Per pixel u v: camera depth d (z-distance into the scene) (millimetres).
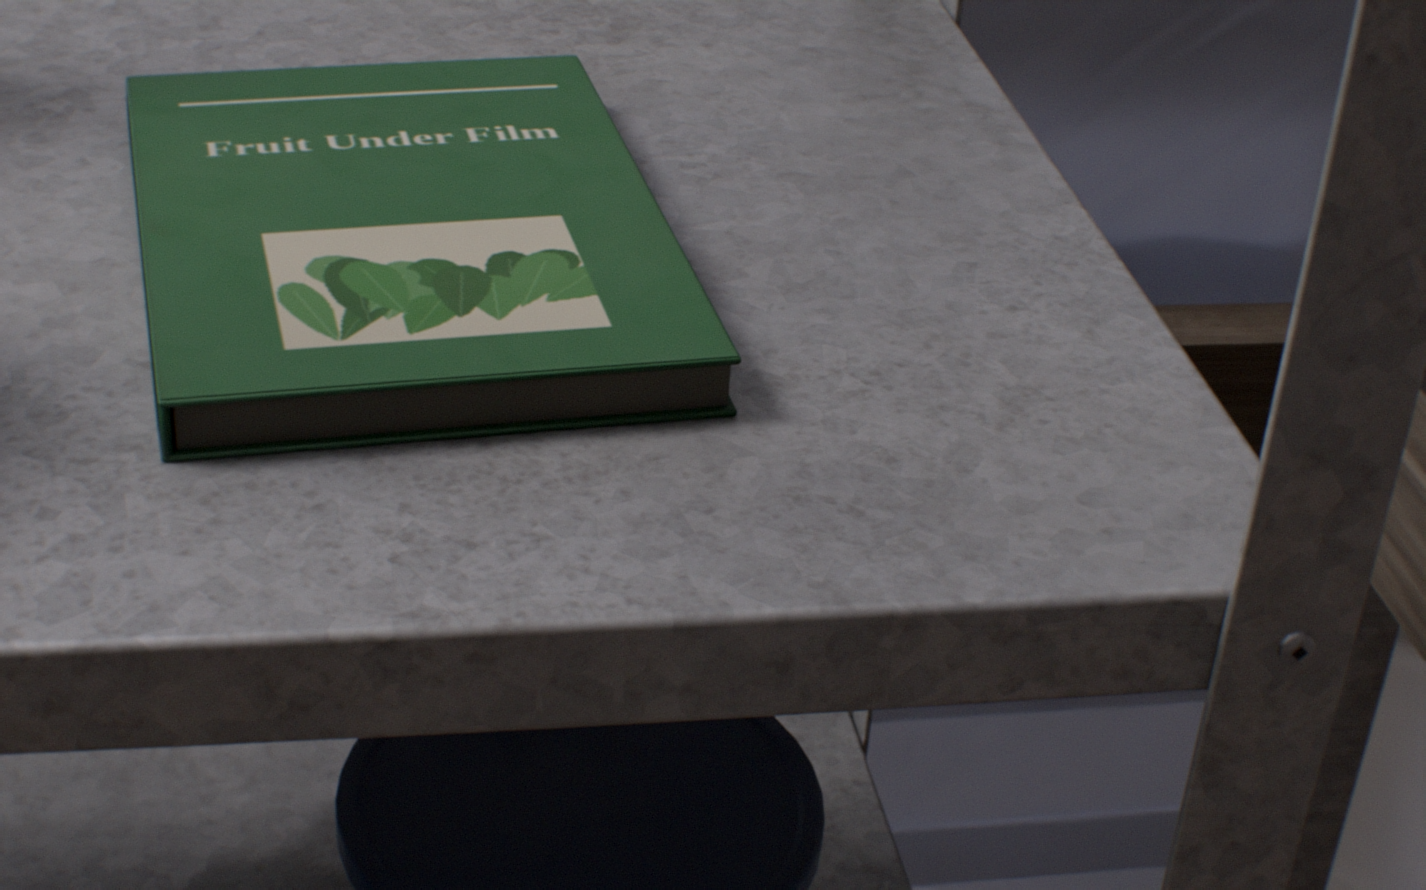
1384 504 542
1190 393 635
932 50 844
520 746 806
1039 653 553
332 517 556
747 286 673
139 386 603
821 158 754
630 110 778
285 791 1007
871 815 1019
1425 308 514
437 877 746
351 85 737
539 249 645
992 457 599
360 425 584
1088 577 554
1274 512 538
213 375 574
